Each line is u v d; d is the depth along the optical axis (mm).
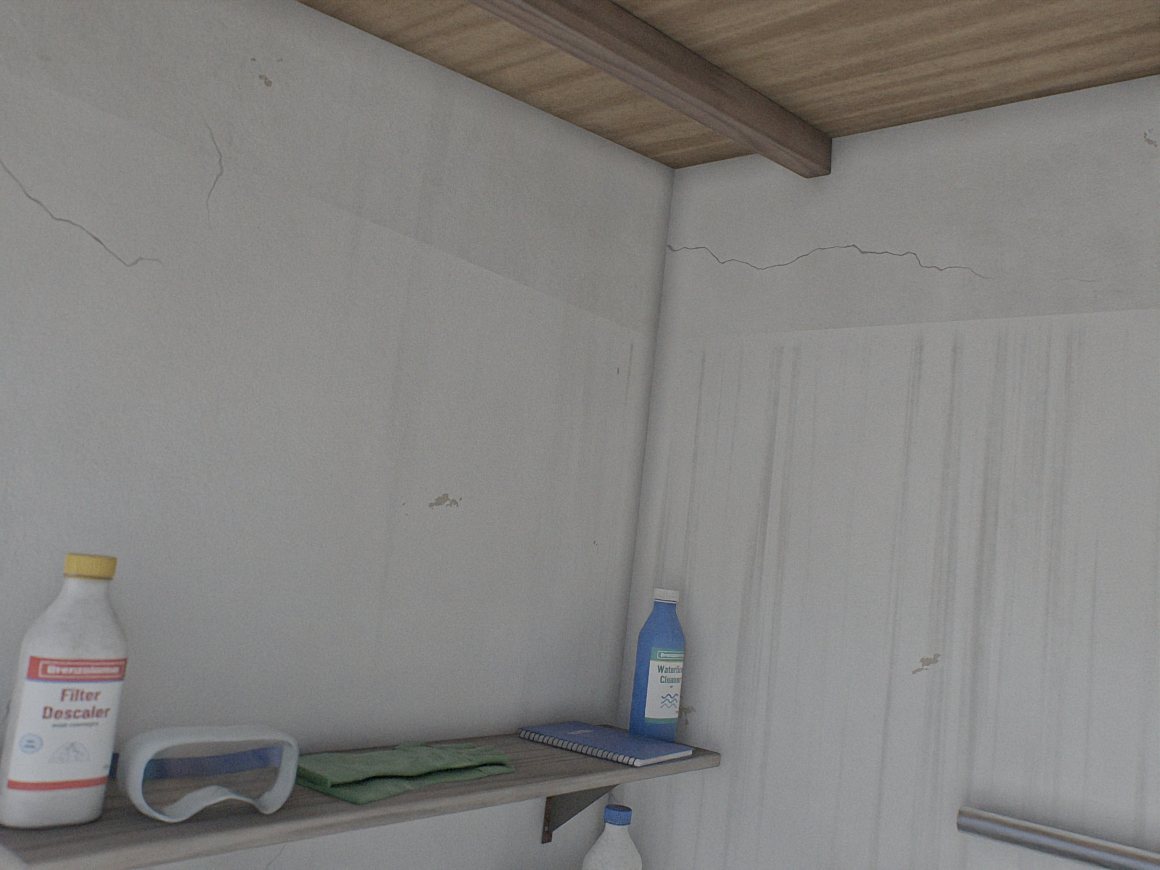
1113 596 1199
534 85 1379
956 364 1369
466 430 1361
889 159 1486
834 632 1416
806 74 1306
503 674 1421
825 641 1422
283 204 1136
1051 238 1316
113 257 986
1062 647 1225
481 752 1208
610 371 1608
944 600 1325
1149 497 1192
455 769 1143
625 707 1621
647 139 1591
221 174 1076
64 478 951
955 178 1415
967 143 1412
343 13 1174
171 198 1032
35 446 931
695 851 1497
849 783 1365
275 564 1131
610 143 1604
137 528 1007
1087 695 1199
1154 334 1218
